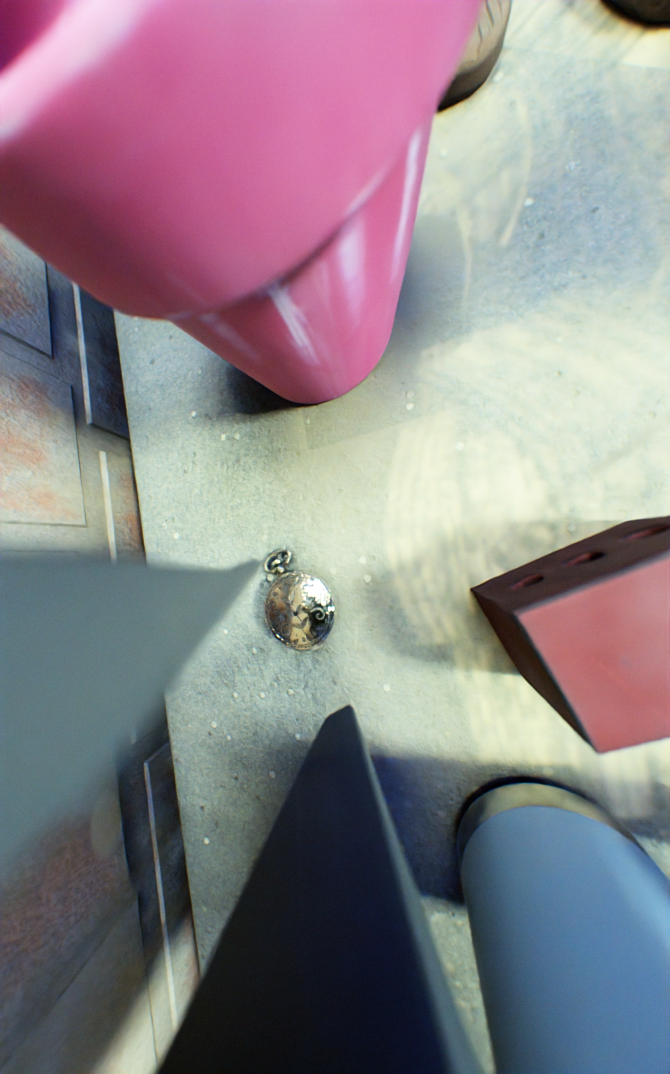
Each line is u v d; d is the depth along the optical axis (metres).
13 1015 0.119
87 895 0.149
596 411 0.120
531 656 0.090
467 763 0.134
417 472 0.141
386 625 0.145
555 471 0.124
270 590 0.155
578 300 0.122
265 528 0.166
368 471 0.148
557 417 0.124
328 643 0.154
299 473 0.160
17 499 0.151
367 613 0.148
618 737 0.077
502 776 0.129
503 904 0.088
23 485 0.155
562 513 0.123
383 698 0.146
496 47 0.123
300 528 0.160
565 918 0.077
